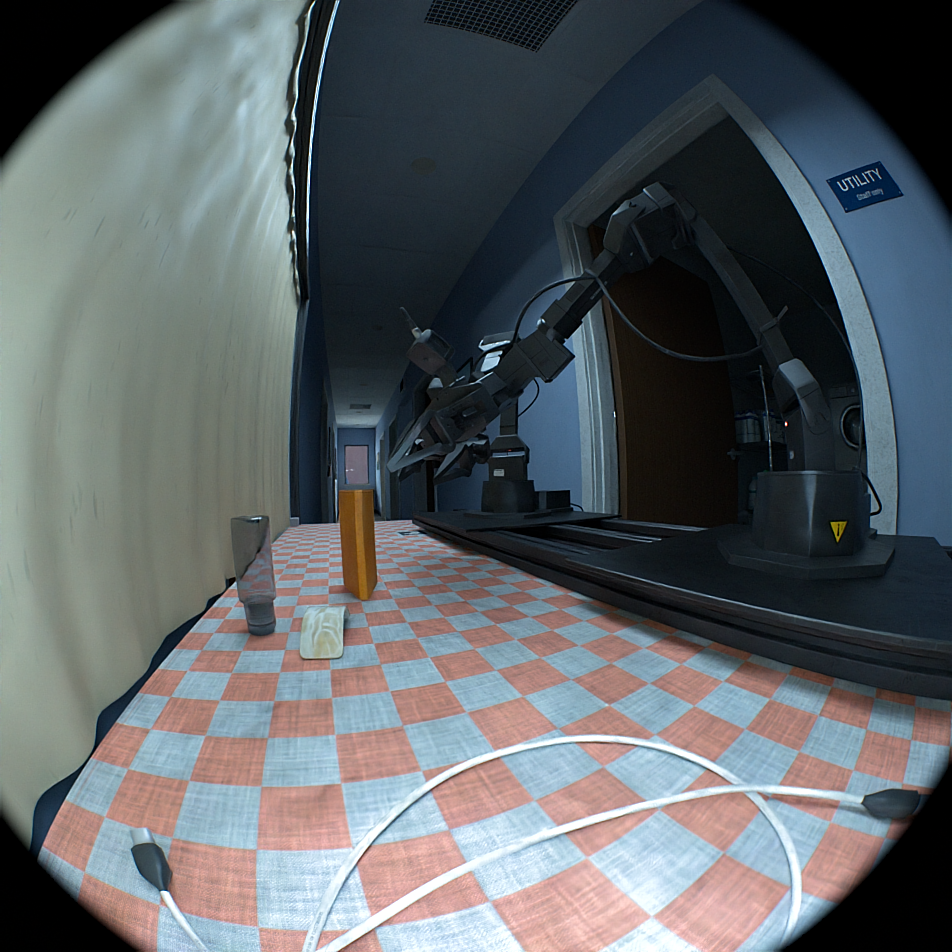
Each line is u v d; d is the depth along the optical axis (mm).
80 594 100
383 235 2087
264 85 156
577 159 1078
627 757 109
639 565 277
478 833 79
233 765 96
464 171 1480
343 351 4376
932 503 182
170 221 142
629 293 1320
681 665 176
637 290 1338
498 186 1610
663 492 1355
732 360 1978
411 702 169
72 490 102
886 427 291
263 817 73
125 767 63
